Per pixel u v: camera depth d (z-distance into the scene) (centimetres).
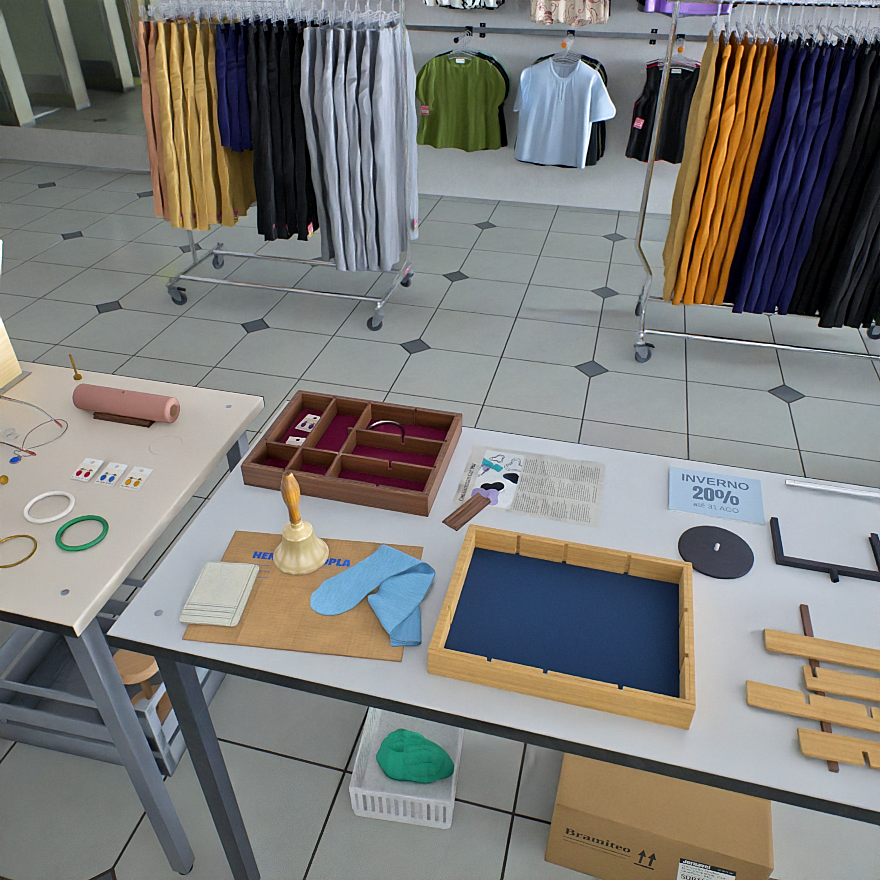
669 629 99.4
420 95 447.8
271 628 99.7
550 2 396.7
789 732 87.8
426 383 311.2
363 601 103.6
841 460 268.7
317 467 127.7
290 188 314.3
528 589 105.1
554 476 126.6
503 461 129.9
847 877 154.0
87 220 468.8
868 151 258.1
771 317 360.6
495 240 441.9
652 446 275.5
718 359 327.6
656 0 385.8
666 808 141.6
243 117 306.2
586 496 122.3
